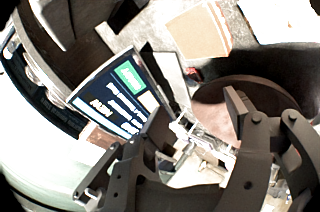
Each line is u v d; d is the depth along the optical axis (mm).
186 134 345
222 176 1237
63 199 336
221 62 120
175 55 161
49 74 137
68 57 229
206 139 362
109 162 58
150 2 101
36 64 104
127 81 175
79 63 262
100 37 281
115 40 244
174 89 256
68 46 107
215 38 71
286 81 63
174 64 180
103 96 172
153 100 229
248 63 93
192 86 209
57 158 339
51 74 141
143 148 61
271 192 591
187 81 206
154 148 73
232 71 119
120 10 137
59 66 215
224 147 374
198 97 153
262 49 67
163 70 218
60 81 162
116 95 183
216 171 1354
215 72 141
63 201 333
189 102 260
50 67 136
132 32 178
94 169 53
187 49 102
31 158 199
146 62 234
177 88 243
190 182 1419
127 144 64
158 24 130
